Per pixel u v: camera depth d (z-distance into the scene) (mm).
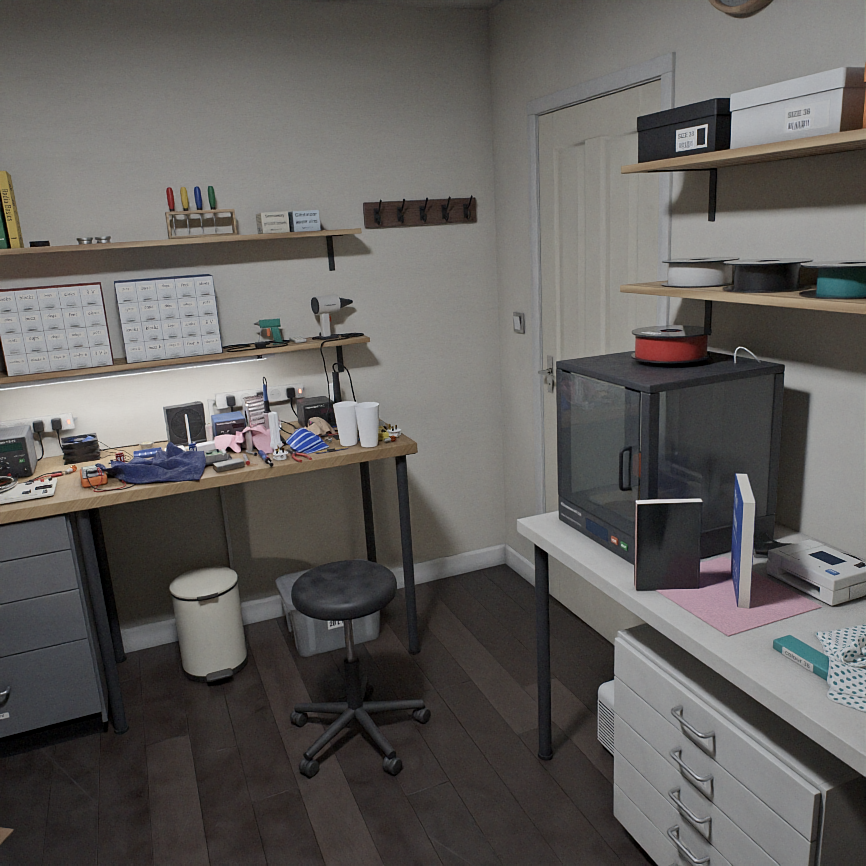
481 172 3243
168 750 2493
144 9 2648
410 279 3228
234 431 2885
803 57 1780
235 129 2842
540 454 3228
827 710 1288
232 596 2859
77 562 2416
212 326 2790
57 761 2471
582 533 2061
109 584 2956
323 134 2965
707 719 1607
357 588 2311
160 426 2973
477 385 3458
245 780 2334
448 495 3525
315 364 3152
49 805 2278
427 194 3175
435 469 3470
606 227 2604
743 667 1422
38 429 2758
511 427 3466
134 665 3007
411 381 3331
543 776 2276
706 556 1876
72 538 2394
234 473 2514
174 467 2568
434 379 3370
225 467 2535
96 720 2591
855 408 1790
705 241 2162
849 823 1402
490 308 3398
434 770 2328
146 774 2386
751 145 1683
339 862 2010
